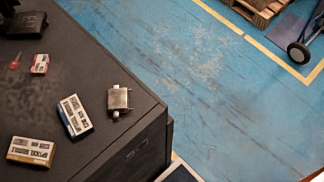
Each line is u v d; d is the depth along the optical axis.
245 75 2.317
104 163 0.647
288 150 2.028
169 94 2.246
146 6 2.666
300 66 2.353
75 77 0.750
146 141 0.757
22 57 0.781
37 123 0.691
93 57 0.778
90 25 2.571
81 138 0.674
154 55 2.414
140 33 2.522
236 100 2.216
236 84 2.280
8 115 0.702
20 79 0.749
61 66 0.766
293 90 2.250
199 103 2.209
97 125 0.688
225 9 2.642
